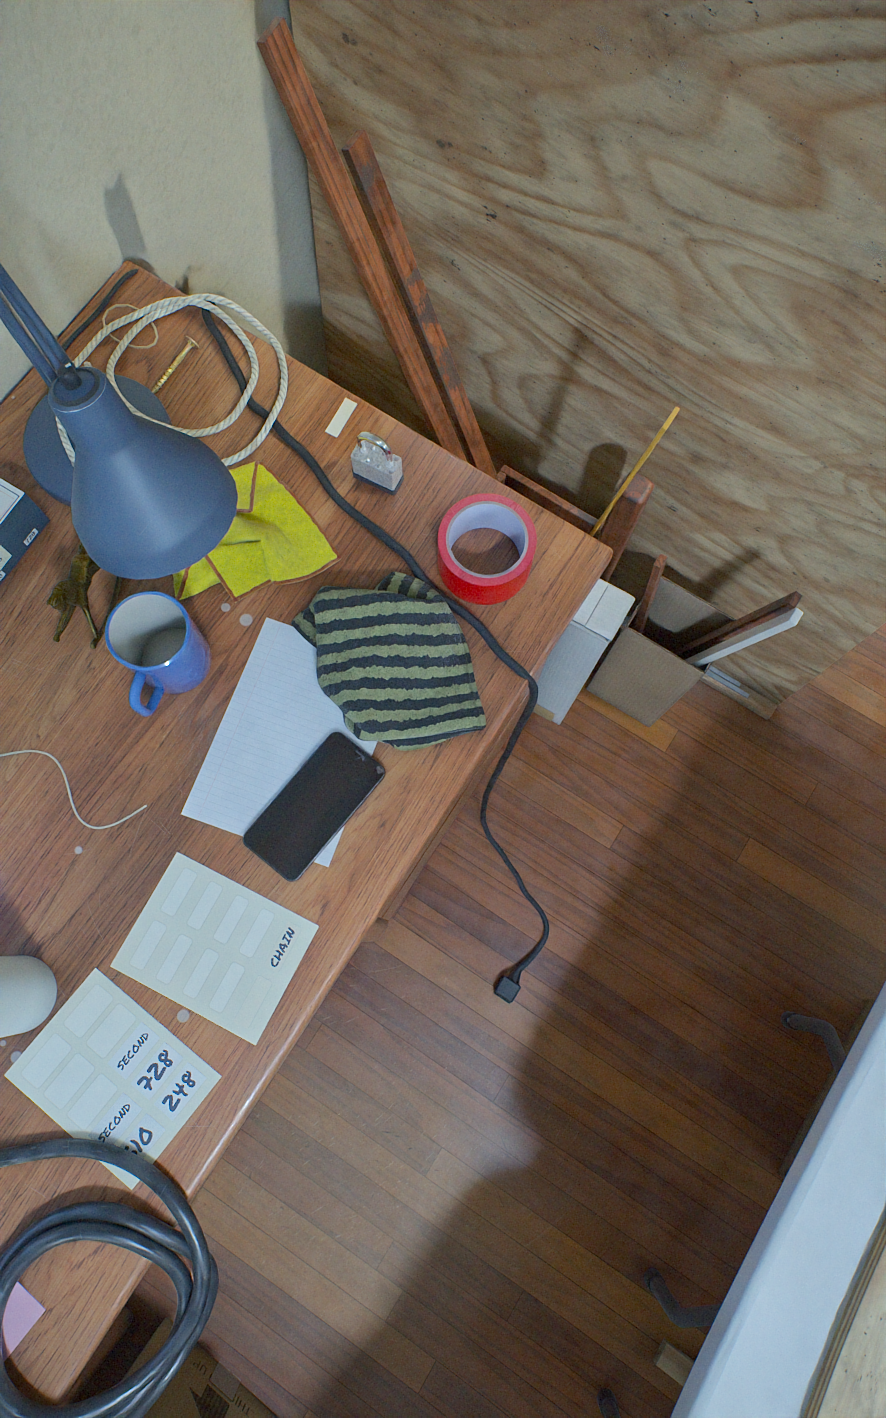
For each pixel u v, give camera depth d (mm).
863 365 1012
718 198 947
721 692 1732
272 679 945
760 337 1058
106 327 1031
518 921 1634
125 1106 844
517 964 1616
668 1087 1570
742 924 1637
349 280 1396
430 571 976
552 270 1151
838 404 1074
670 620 1515
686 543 1459
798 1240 844
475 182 1107
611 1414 1395
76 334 1033
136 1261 816
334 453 1008
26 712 934
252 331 1417
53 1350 800
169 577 971
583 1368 1469
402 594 915
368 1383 1461
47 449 982
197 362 1032
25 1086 848
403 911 1636
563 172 1026
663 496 1395
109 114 961
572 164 1011
